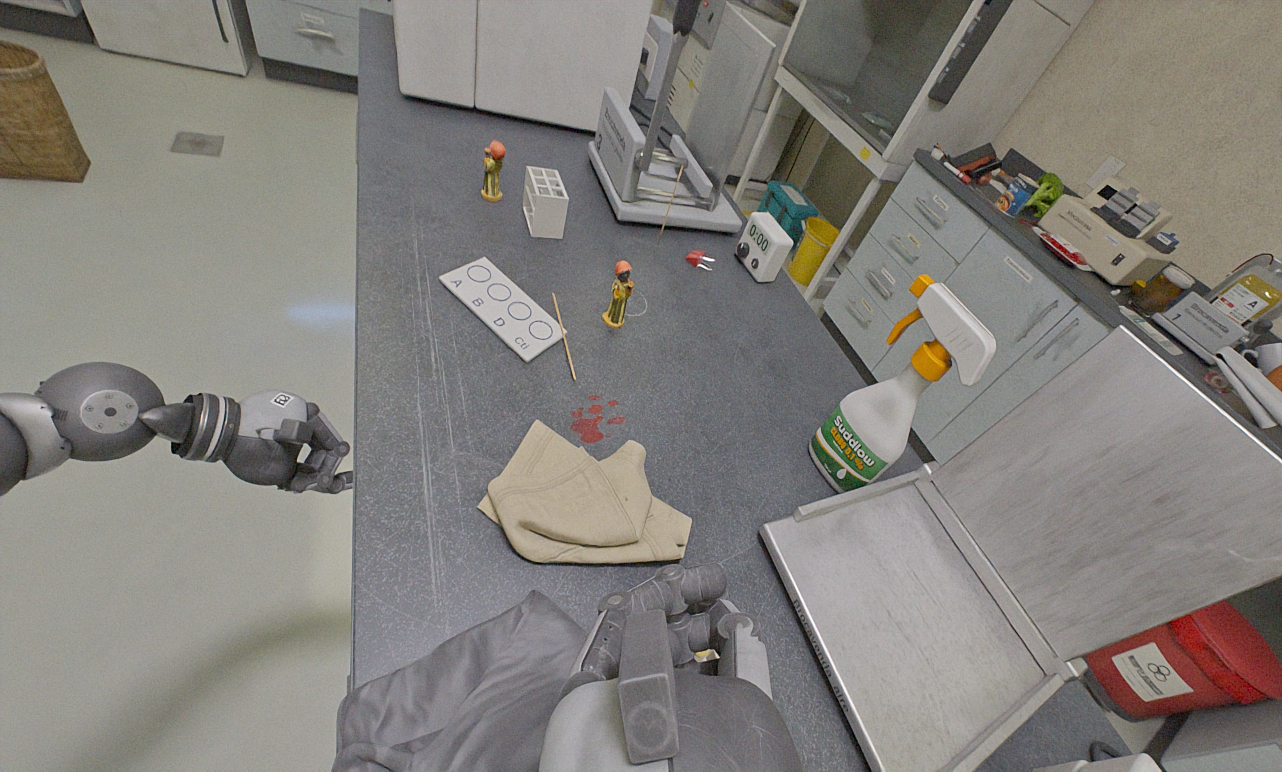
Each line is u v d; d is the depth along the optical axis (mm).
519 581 367
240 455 462
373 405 415
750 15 2626
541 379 499
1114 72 1908
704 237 824
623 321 598
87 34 1942
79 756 816
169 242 1510
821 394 657
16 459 346
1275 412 1198
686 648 230
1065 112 2056
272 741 907
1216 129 1680
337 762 271
